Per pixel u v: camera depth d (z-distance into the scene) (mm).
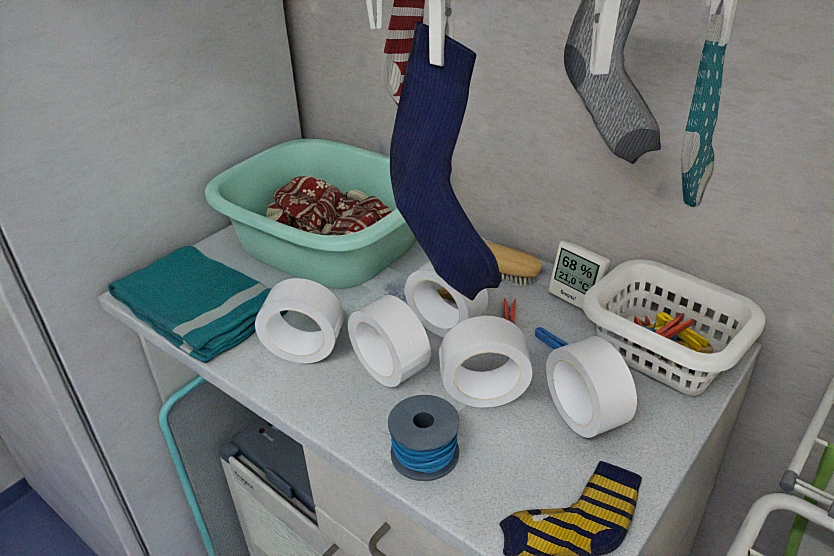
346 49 1174
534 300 1024
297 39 1239
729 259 913
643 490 747
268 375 914
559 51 925
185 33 1062
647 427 818
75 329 1091
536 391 873
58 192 992
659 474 763
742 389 939
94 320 1112
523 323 982
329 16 1162
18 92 904
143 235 1129
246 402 895
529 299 1027
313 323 999
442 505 740
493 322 820
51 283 1032
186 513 1447
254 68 1187
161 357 1196
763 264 886
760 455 1033
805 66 748
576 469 772
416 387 886
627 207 974
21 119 918
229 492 1458
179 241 1190
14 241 967
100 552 1576
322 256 1017
